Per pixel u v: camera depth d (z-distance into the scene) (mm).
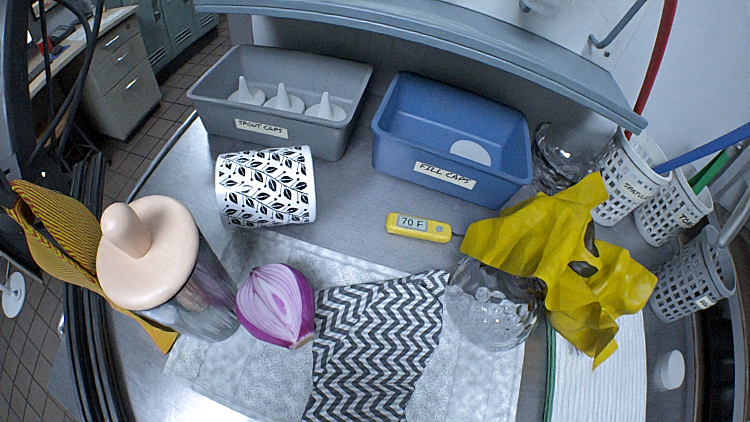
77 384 182
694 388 269
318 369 254
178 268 149
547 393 258
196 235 165
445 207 380
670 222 341
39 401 630
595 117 409
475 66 420
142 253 146
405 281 299
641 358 274
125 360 227
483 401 252
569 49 330
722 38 181
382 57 453
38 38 841
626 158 314
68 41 895
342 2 296
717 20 168
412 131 444
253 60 433
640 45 281
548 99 420
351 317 279
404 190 387
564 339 287
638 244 391
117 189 1322
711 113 280
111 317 247
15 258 810
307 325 232
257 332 221
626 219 417
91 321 224
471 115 428
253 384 241
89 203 295
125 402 203
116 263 142
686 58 249
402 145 340
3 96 120
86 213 176
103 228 120
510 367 273
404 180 396
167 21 1573
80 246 143
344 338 267
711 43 202
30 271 882
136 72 1326
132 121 1438
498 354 280
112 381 204
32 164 160
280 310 240
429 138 440
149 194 338
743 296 262
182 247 156
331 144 365
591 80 290
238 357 252
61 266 141
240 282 293
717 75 229
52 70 747
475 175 341
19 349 715
